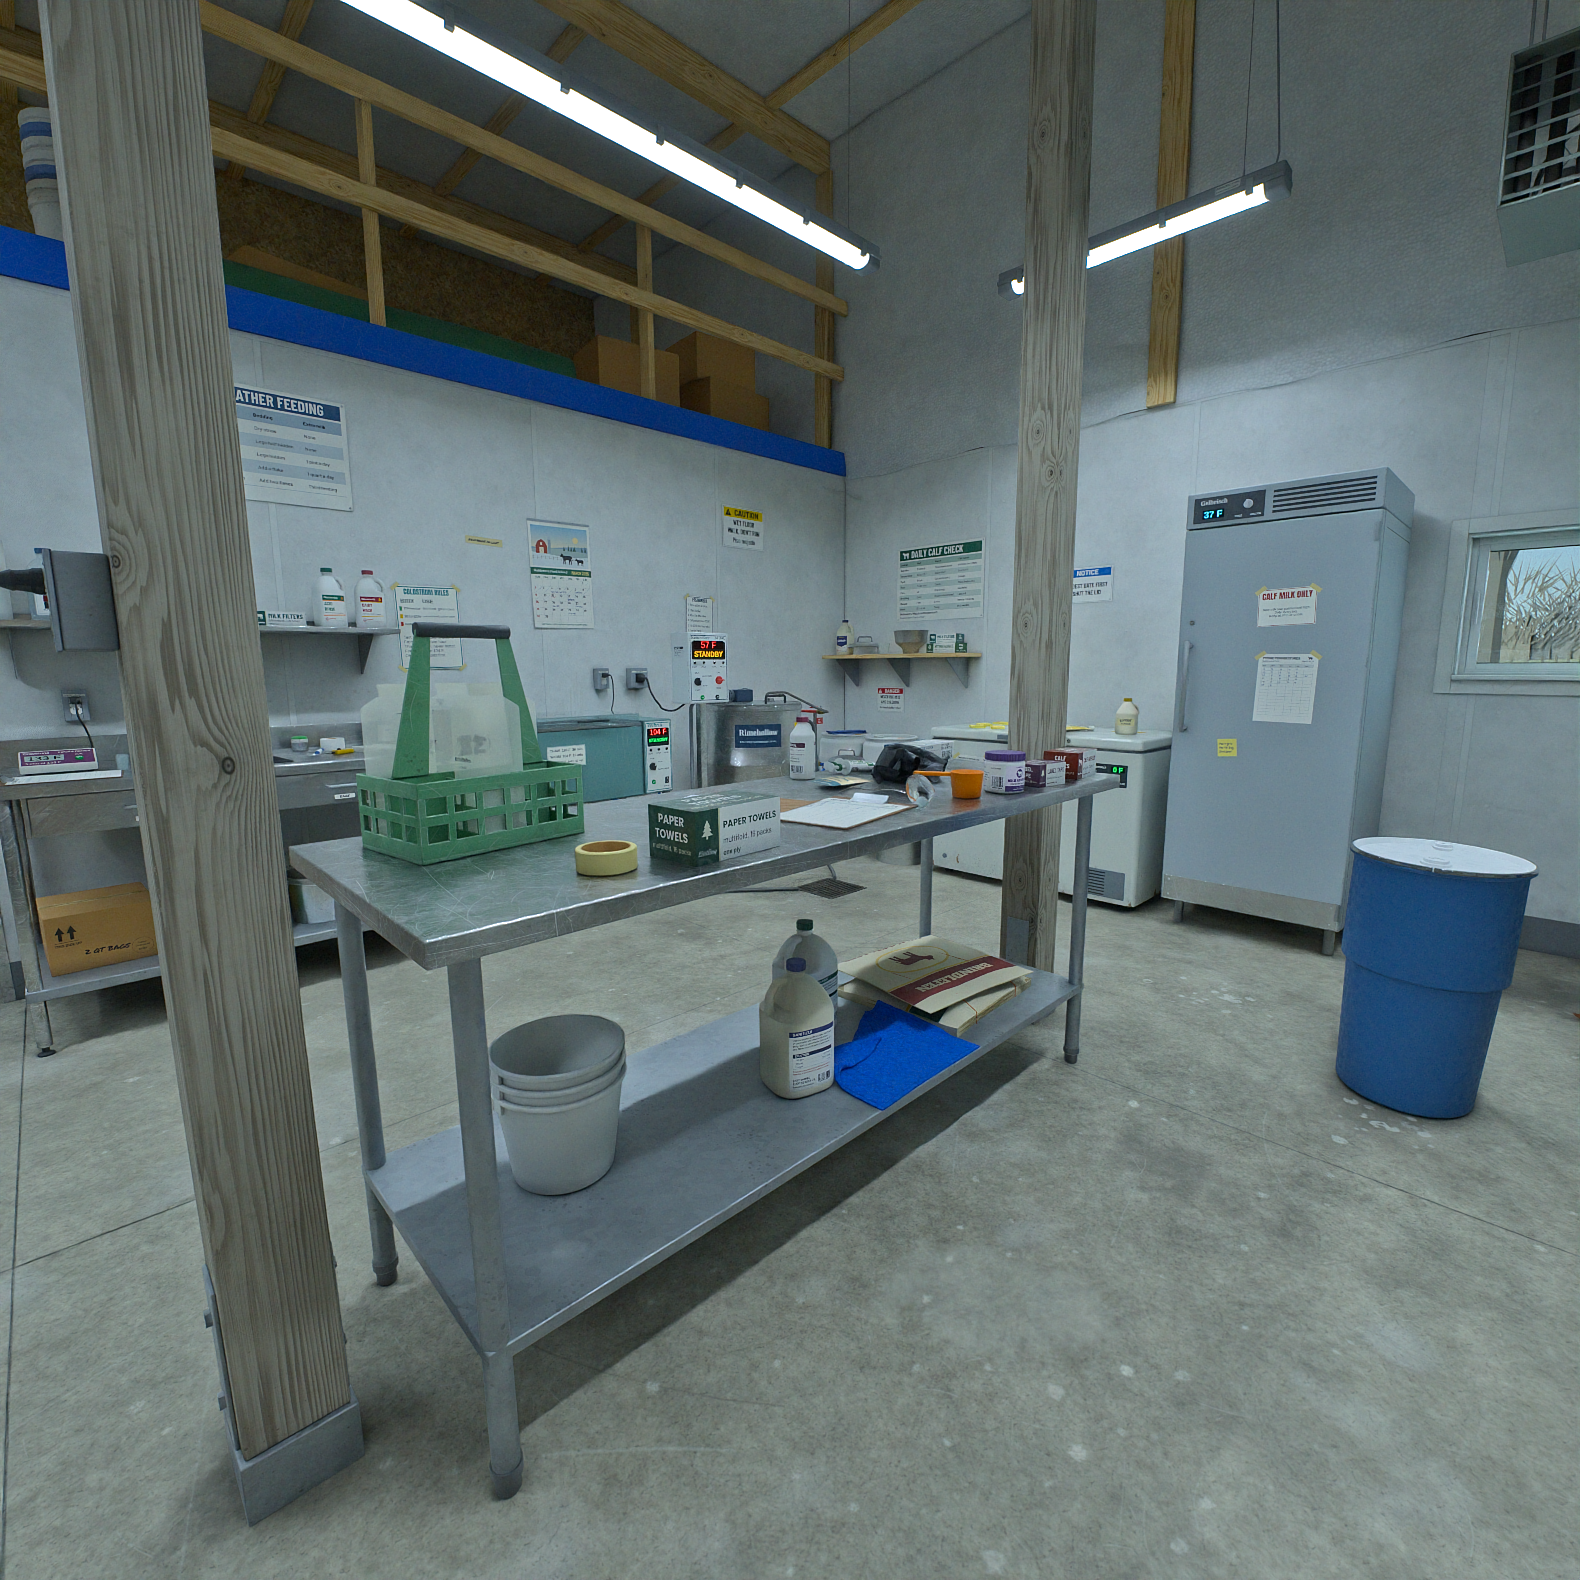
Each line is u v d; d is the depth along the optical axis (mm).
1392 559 3074
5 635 2725
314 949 3375
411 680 1311
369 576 3383
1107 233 3303
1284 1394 1274
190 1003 976
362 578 3379
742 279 6109
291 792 2817
